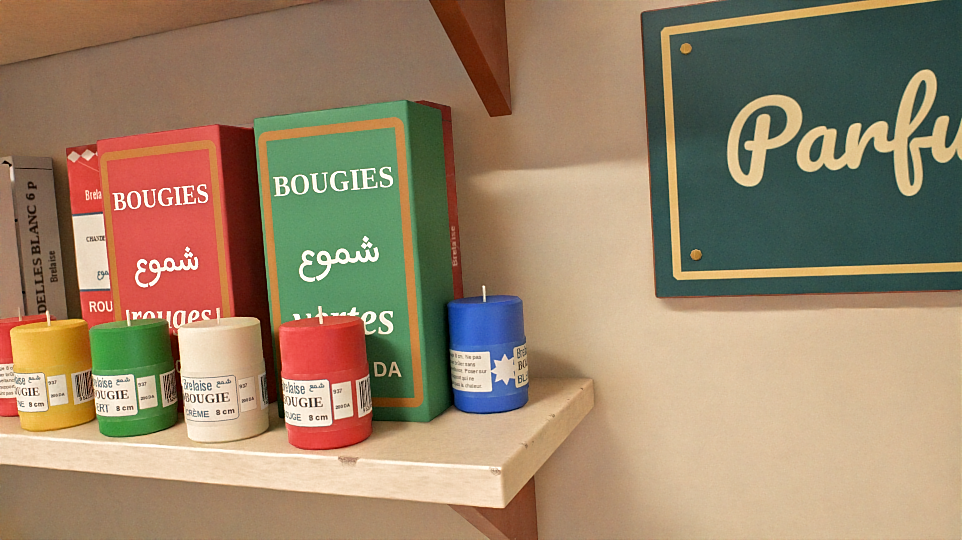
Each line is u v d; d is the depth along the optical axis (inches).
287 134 19.67
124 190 21.81
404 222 18.90
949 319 19.65
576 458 23.58
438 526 25.49
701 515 22.38
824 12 19.40
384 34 24.55
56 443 19.89
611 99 22.21
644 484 22.90
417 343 19.08
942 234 18.91
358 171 19.15
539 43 22.81
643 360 22.58
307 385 17.24
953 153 18.66
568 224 23.00
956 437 19.83
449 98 23.97
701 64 20.58
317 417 17.28
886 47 18.97
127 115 28.58
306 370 17.24
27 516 32.59
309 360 17.22
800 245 20.12
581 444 23.48
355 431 17.64
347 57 25.10
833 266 19.88
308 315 19.95
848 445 20.79
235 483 17.89
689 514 22.50
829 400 20.86
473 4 20.46
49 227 29.05
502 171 23.58
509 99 22.94
